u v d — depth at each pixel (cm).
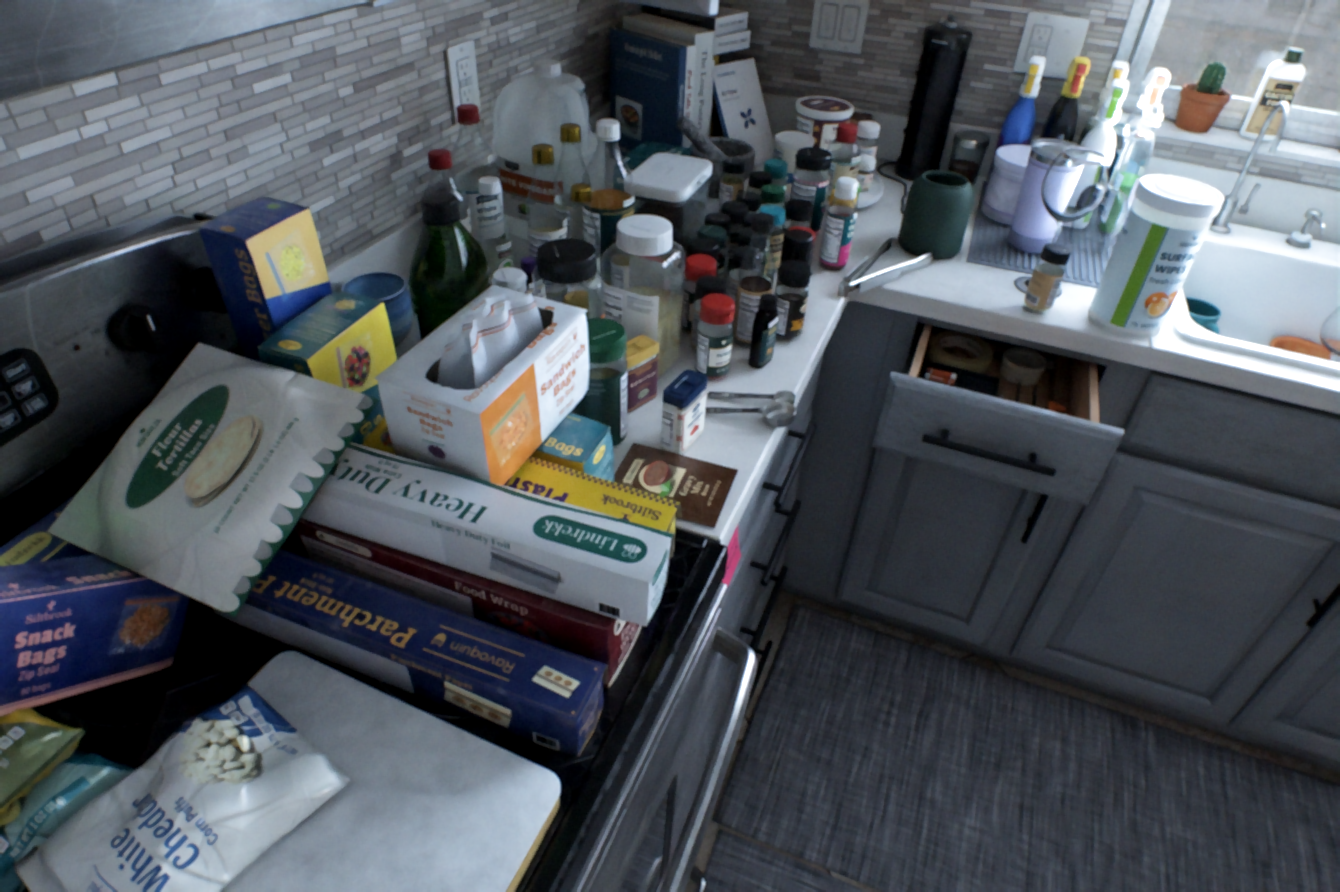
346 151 103.9
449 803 57.5
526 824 56.5
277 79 90.6
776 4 168.1
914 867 143.7
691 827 69.3
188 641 70.4
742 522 100.8
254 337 79.8
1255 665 141.9
